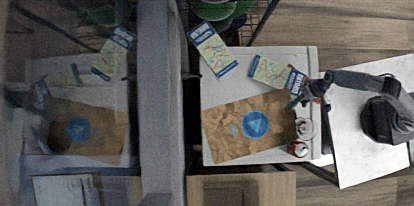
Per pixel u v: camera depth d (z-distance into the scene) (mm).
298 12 2301
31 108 2283
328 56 2291
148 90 1233
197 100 2275
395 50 2292
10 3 1766
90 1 1827
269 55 1448
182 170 1383
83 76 1875
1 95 198
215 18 1397
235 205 1348
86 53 1952
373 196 2257
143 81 1234
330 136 1570
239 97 1442
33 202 1344
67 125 1584
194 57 2127
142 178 1273
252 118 1438
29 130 2278
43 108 2283
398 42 2294
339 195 2259
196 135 2275
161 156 1225
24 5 2309
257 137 1436
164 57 1236
